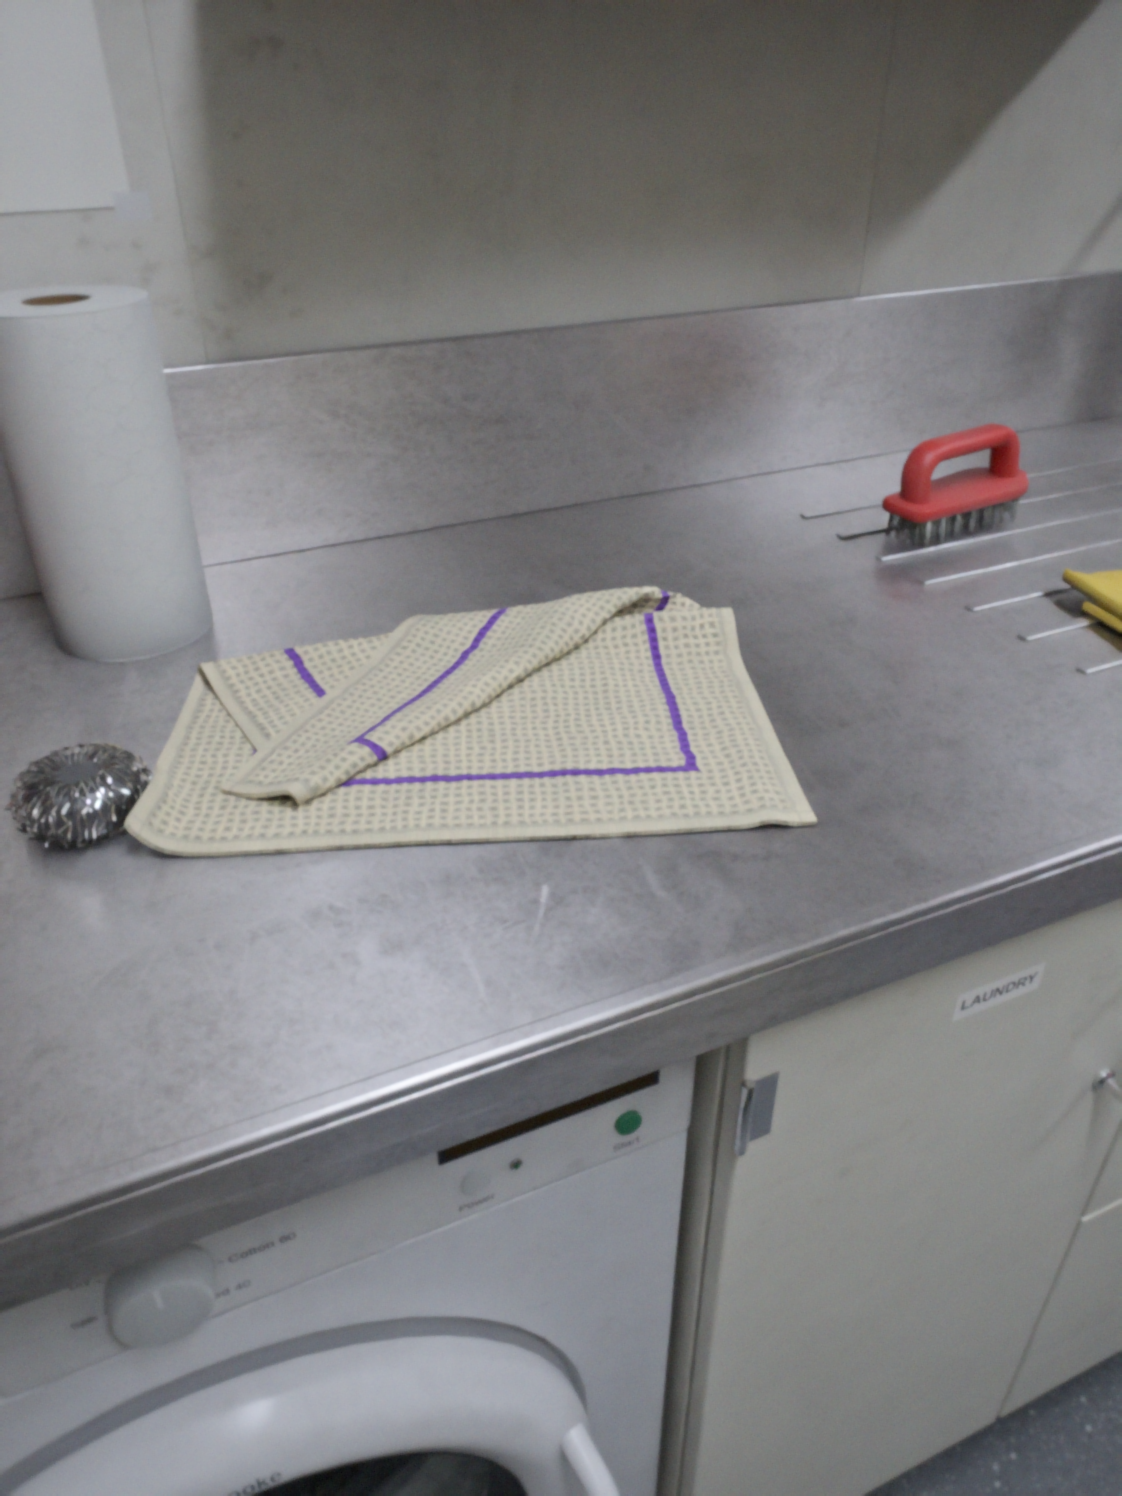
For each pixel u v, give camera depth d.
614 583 0.858
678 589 0.847
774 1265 0.692
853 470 1.088
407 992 0.482
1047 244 1.100
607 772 0.622
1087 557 0.893
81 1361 0.511
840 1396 0.851
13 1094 0.436
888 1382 0.879
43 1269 0.397
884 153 0.977
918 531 0.911
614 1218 0.648
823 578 0.862
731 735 0.652
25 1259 0.391
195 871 0.556
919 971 0.542
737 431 1.043
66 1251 0.397
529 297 0.910
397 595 0.843
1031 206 1.070
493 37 0.802
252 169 0.781
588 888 0.542
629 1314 0.714
